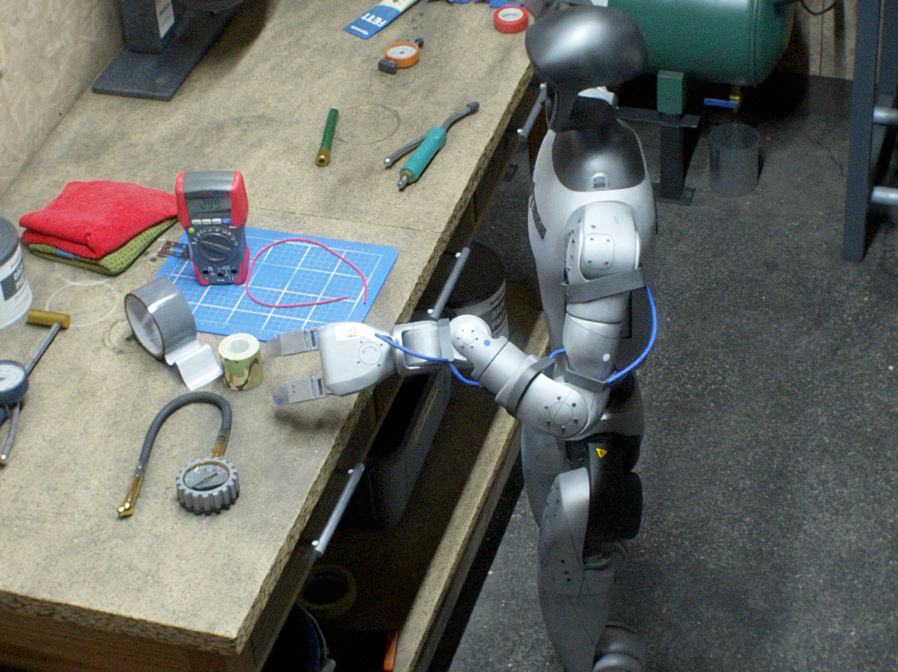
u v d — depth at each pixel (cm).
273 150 300.9
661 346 398.8
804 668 335.3
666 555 356.8
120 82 315.2
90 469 251.7
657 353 397.3
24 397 262.7
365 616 320.3
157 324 260.6
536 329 370.0
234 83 315.3
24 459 253.8
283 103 310.2
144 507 246.1
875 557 353.0
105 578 237.5
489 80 311.3
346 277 276.5
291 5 331.9
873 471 369.0
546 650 342.2
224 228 270.8
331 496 265.1
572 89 239.4
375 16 325.8
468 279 358.9
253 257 281.2
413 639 316.1
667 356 396.4
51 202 289.7
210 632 230.3
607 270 240.9
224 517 244.0
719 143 436.3
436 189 291.0
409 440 324.9
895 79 438.0
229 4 301.2
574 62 237.6
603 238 240.8
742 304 406.8
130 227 281.5
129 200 284.1
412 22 325.4
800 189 434.3
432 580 325.2
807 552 355.0
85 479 250.4
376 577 326.5
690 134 451.4
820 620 343.0
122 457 253.0
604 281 240.7
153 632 233.4
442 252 294.5
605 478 269.2
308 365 263.9
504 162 321.9
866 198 405.0
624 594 350.6
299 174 295.9
